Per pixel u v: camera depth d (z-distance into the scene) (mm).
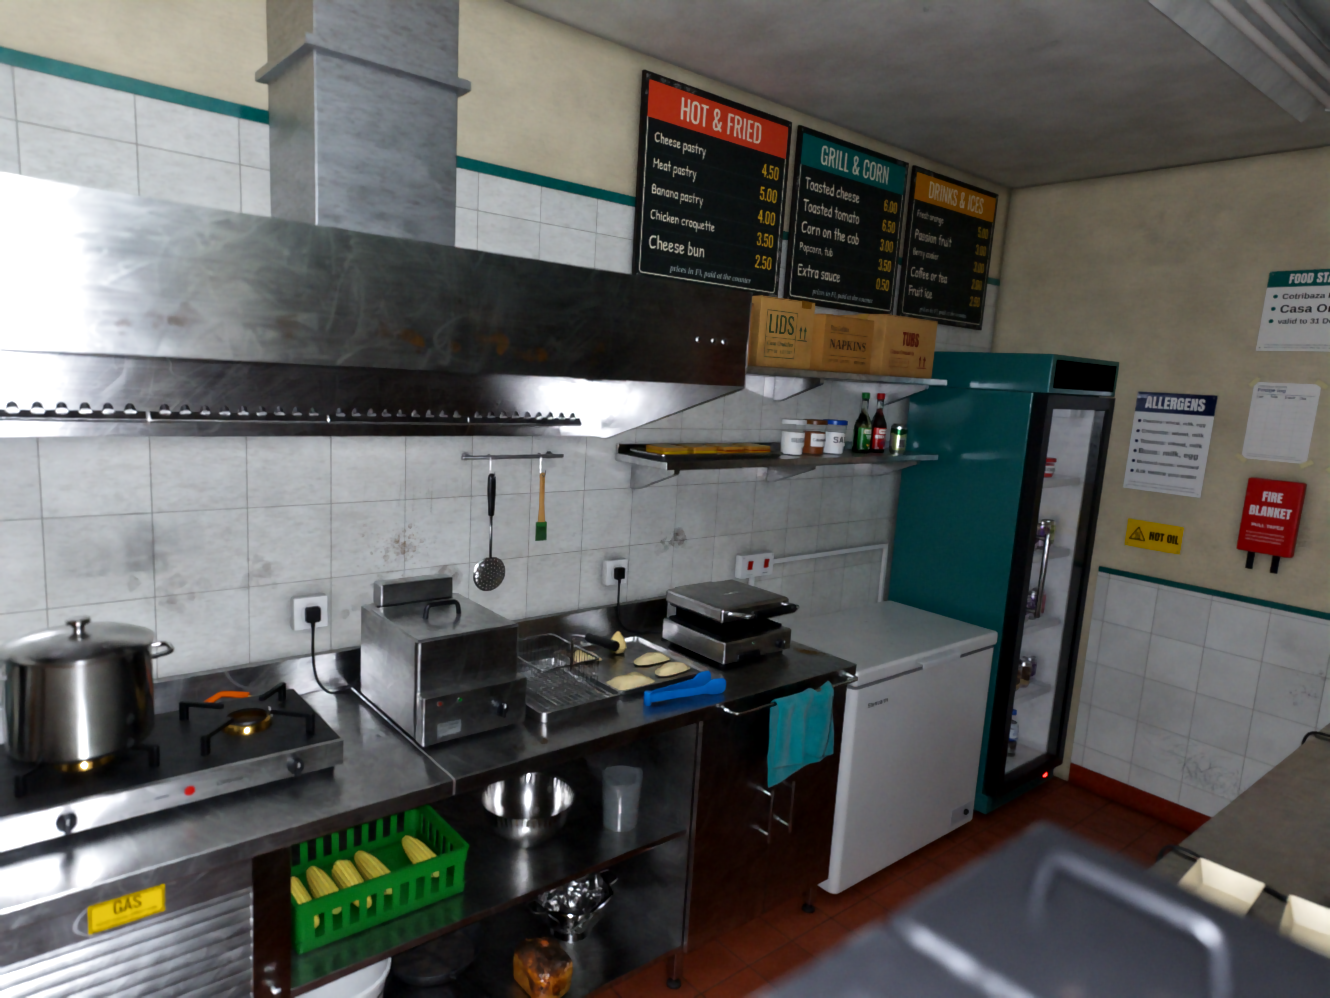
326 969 1781
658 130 2649
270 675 2151
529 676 2202
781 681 2517
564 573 2713
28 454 1781
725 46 2497
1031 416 3326
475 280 1608
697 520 3056
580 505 2710
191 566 2012
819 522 3510
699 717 2279
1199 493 3496
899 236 3514
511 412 2449
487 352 1648
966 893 526
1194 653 3543
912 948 472
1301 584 3256
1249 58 2236
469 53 2247
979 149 3405
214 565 2044
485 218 2345
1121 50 2371
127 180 1814
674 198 2732
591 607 2807
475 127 2290
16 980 1388
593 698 2234
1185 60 2418
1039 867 523
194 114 1872
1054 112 2913
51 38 1705
